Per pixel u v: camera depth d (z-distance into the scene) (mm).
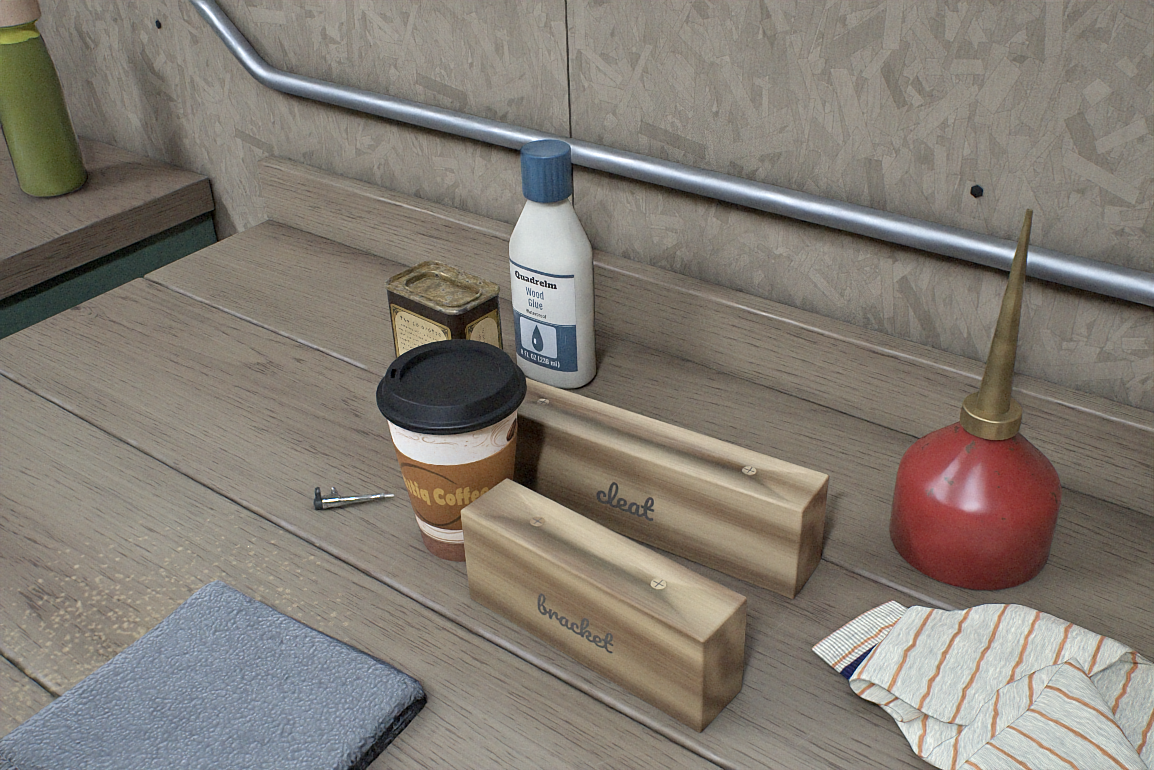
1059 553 676
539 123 890
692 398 831
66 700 592
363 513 733
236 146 1146
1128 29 609
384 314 955
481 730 581
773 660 614
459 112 922
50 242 1074
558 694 599
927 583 659
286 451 794
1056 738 549
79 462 792
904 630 603
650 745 569
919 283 752
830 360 793
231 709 584
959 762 545
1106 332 690
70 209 1131
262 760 556
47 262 1078
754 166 789
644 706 590
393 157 1010
